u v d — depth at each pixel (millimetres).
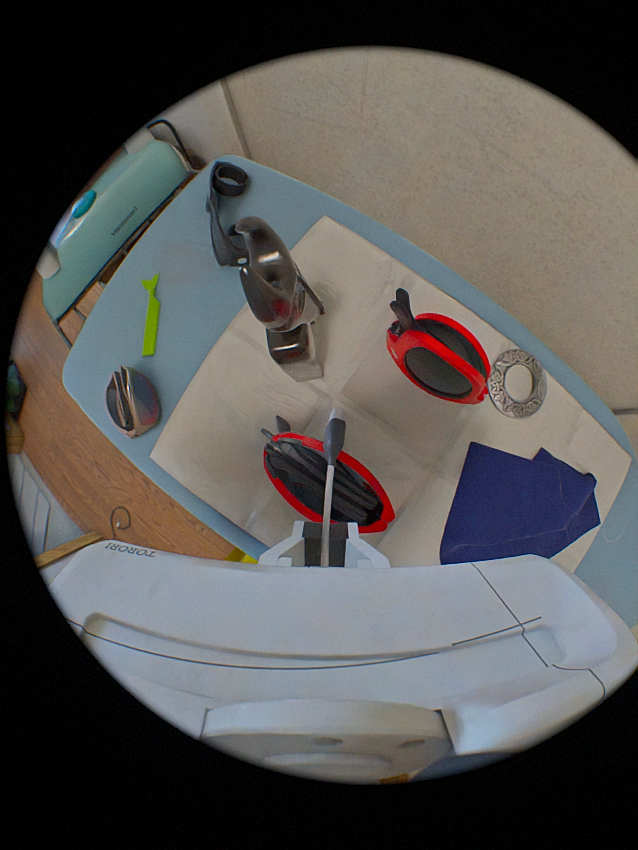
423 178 259
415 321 225
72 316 1015
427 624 73
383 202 330
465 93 141
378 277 273
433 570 98
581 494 274
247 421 259
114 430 247
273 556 107
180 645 54
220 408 256
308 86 188
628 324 248
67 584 52
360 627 70
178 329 256
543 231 232
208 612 66
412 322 224
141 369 252
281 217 268
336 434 152
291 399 263
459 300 282
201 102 228
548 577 91
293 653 59
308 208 270
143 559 78
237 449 257
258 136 295
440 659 62
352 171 301
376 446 269
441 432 275
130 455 249
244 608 71
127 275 250
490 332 283
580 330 317
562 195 182
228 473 255
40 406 984
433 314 211
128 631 51
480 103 144
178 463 251
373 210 356
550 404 287
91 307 1029
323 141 268
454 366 207
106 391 215
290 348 169
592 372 367
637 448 461
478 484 276
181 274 257
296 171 347
